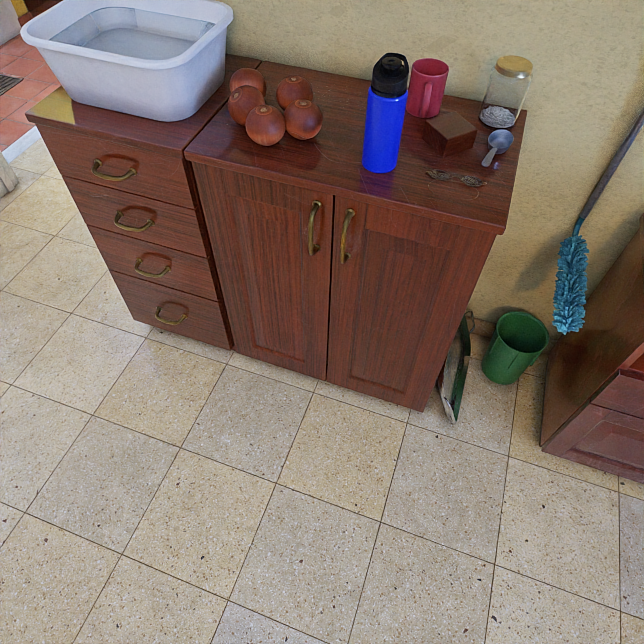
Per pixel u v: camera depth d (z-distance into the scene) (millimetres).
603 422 1280
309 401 1652
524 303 1634
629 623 1275
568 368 1454
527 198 1331
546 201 1318
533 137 1198
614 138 1135
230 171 1037
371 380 1521
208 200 1130
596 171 1209
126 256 1442
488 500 1460
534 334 1617
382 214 984
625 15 954
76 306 1885
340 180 973
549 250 1436
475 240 953
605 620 1279
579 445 1402
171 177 1114
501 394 1675
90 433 1574
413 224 976
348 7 1115
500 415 1627
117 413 1617
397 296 1163
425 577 1335
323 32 1178
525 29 1029
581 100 1097
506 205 933
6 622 1262
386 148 939
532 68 990
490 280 1607
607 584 1329
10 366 1721
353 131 1076
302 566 1348
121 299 1908
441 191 956
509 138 1037
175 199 1168
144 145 1054
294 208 1055
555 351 1633
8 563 1345
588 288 1494
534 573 1343
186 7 1148
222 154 1021
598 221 1311
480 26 1054
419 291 1124
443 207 927
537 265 1494
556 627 1268
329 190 973
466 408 1641
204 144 1042
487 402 1656
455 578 1334
